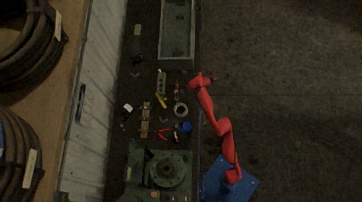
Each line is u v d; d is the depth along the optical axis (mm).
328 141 3000
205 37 3565
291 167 2947
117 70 2595
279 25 3525
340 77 3225
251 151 3039
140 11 2728
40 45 803
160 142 2276
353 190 2819
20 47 774
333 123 3058
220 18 3639
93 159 2088
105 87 2318
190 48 2323
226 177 2036
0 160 642
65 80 883
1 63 752
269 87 3264
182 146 2249
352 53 3309
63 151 1610
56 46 869
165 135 2292
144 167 1981
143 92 2438
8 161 647
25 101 871
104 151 2299
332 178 2874
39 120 845
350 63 3270
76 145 1828
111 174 2227
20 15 979
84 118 1891
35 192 774
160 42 2368
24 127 760
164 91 2379
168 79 2458
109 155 2279
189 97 2383
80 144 1859
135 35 2641
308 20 3511
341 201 2796
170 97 2399
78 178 1835
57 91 872
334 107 3116
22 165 689
